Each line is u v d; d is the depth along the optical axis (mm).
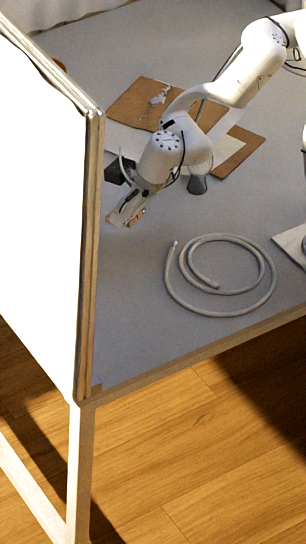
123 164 3062
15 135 2653
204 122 3553
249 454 3778
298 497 3668
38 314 2845
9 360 4052
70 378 2793
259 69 2843
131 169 3056
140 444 3807
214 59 3787
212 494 3677
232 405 3912
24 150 2644
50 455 3781
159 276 3132
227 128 3542
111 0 3964
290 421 3866
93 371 2913
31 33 4265
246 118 3581
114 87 3694
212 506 3647
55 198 2576
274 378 3989
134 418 3879
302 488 3690
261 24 2893
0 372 4016
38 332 2882
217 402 3921
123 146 3497
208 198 3339
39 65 2469
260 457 3770
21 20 3846
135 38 3870
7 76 2583
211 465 3750
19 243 2830
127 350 2958
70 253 2598
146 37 3874
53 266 2700
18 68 2534
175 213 3298
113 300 3075
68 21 4299
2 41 2543
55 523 3344
